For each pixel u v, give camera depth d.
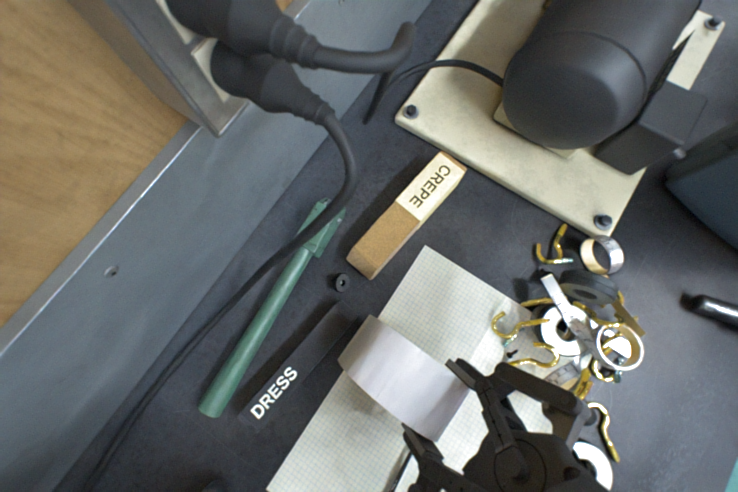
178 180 0.243
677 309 0.366
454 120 0.405
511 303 0.369
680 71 0.416
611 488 0.328
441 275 0.378
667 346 0.358
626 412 0.343
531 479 0.189
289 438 0.342
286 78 0.162
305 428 0.344
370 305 0.372
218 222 0.319
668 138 0.322
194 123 0.235
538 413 0.344
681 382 0.349
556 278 0.376
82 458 0.341
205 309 0.373
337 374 0.356
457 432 0.341
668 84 0.333
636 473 0.331
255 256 0.387
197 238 0.304
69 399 0.276
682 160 0.374
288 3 0.259
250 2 0.123
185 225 0.279
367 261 0.350
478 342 0.361
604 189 0.382
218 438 0.343
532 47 0.307
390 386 0.253
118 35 0.147
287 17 0.127
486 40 0.431
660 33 0.285
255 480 0.334
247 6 0.123
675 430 0.339
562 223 0.390
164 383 0.356
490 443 0.217
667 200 0.395
